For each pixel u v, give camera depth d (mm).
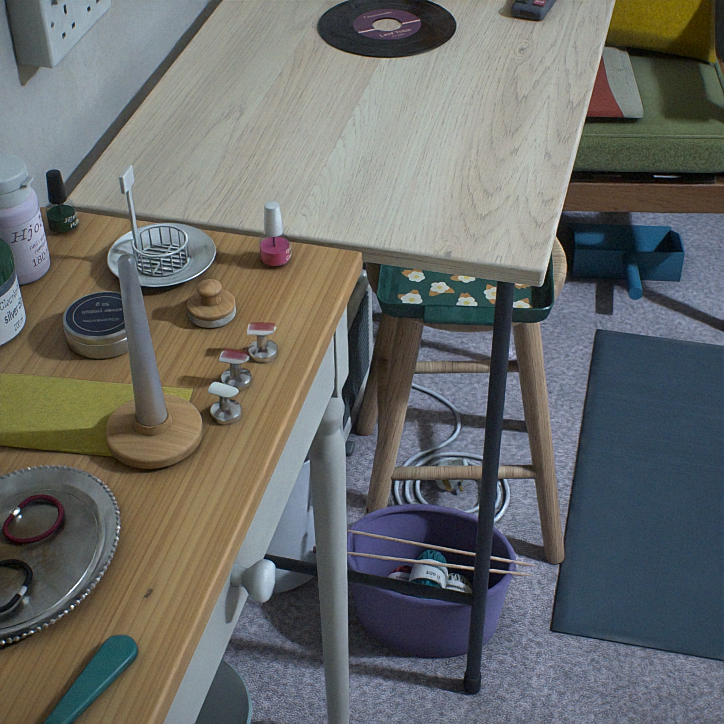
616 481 2015
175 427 1007
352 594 1855
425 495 2002
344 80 1529
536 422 1760
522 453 2070
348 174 1371
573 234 2430
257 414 1042
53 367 1090
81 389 1064
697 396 2163
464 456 2062
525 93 1500
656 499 1985
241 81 1530
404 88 1512
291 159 1395
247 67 1556
